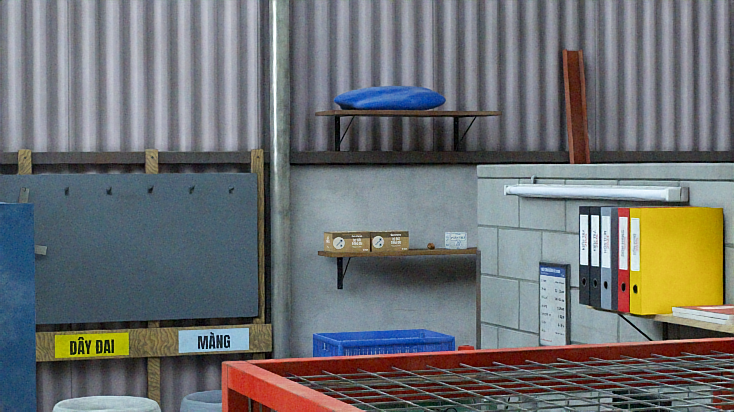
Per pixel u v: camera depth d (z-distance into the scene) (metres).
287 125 8.135
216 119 8.127
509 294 6.412
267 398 1.861
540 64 8.747
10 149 7.786
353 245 8.129
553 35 8.746
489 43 8.627
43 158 7.771
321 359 2.072
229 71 8.139
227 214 8.045
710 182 5.013
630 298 4.902
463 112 8.168
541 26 8.747
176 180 7.953
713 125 9.125
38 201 7.724
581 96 8.760
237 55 8.148
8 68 7.780
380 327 8.433
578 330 5.859
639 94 8.960
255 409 2.045
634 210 4.873
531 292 6.224
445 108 8.558
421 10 8.506
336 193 8.336
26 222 5.031
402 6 8.466
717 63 9.126
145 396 8.017
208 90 8.099
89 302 7.817
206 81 8.099
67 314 7.782
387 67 8.422
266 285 8.217
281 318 8.135
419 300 8.505
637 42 8.945
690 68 9.040
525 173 6.261
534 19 8.706
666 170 5.260
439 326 8.546
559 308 5.972
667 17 8.988
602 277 5.067
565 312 5.927
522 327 6.304
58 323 7.768
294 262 8.266
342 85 8.343
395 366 2.104
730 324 4.518
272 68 8.121
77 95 7.898
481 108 8.634
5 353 5.016
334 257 8.339
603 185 5.640
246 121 8.193
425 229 8.509
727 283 4.928
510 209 6.398
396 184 8.448
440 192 8.534
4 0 7.769
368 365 2.092
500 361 2.155
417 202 8.490
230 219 8.050
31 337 5.043
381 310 8.433
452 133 8.553
